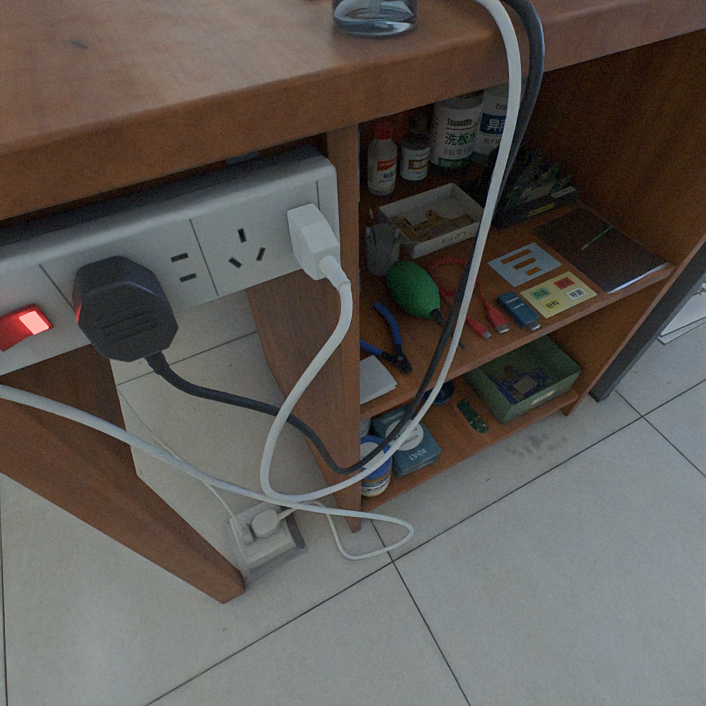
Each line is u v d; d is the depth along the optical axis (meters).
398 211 0.671
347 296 0.198
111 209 0.196
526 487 0.837
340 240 0.274
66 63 0.186
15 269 0.177
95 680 0.672
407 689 0.659
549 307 0.556
